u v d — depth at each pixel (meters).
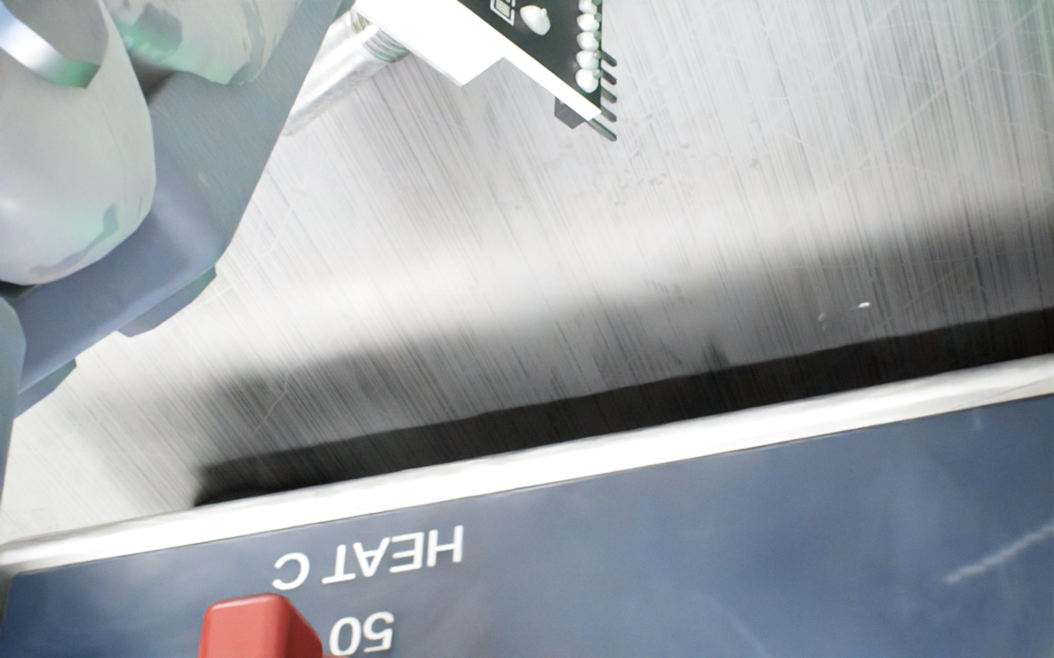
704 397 0.225
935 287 0.208
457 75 0.162
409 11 0.156
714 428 0.200
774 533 0.186
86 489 0.242
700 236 0.202
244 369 0.221
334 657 0.174
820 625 0.178
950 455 0.185
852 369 0.220
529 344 0.217
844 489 0.187
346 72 0.166
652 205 0.198
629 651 0.183
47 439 0.233
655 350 0.218
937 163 0.192
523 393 0.224
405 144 0.191
